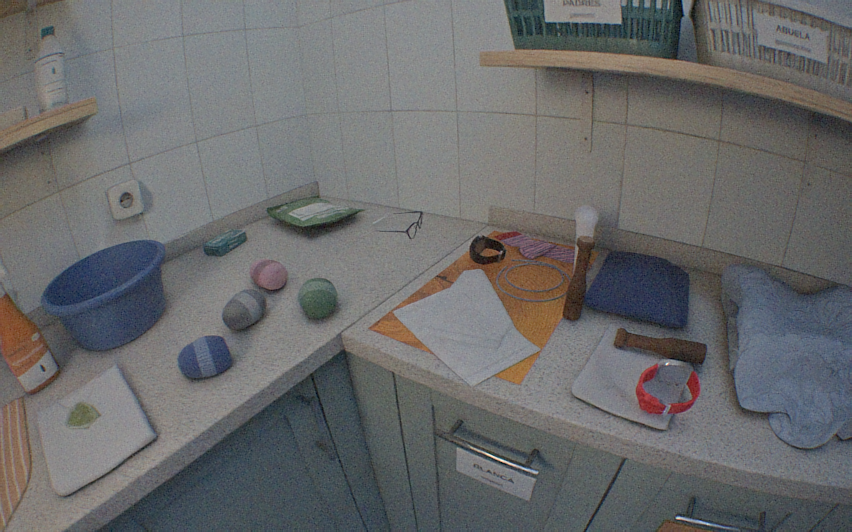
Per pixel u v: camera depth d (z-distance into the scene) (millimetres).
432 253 870
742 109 558
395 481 836
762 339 401
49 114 456
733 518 373
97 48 617
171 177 896
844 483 222
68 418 407
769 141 546
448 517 799
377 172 1153
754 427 358
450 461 682
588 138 773
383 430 751
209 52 877
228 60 933
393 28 919
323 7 1002
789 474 277
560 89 768
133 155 790
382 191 1173
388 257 865
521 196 930
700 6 373
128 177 793
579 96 751
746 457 324
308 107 1203
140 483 357
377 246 920
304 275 812
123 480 345
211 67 898
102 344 567
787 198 560
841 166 452
